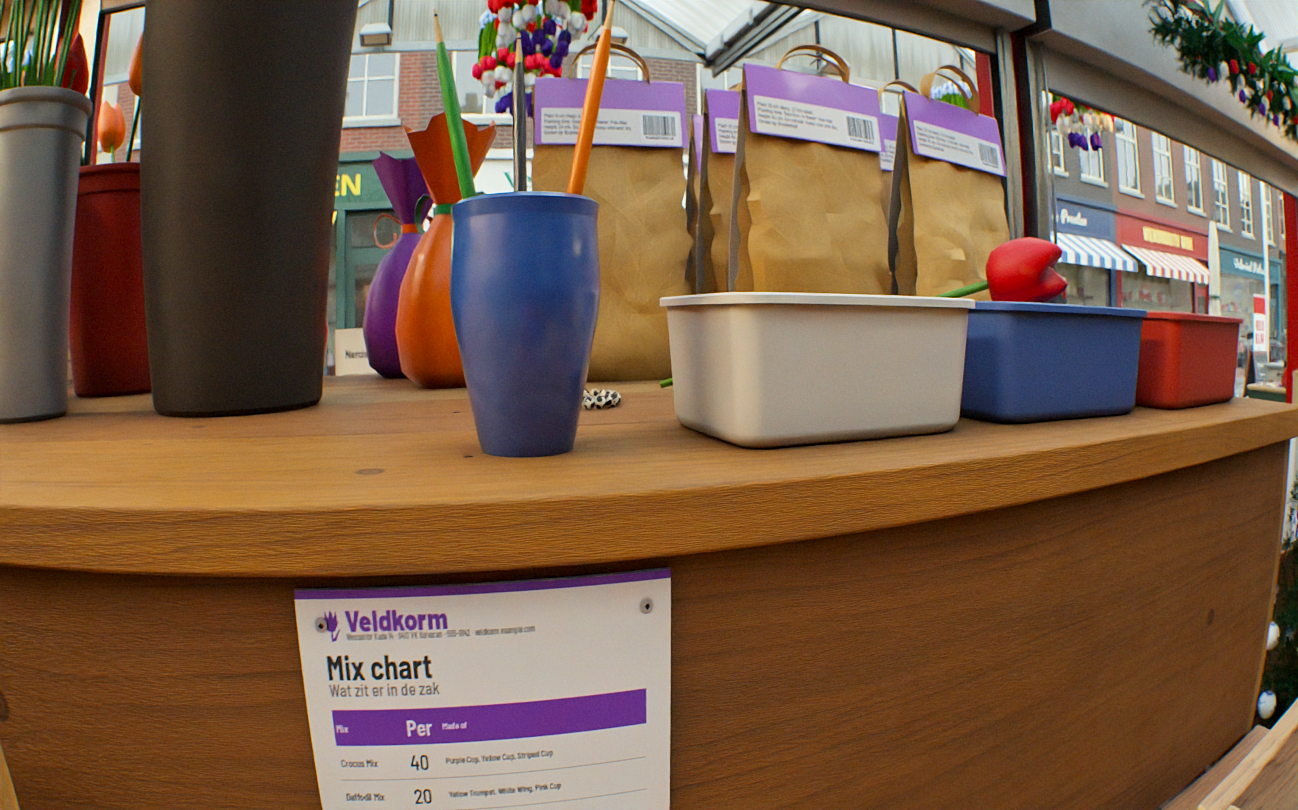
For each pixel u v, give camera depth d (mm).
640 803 301
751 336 354
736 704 313
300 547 253
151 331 497
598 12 5222
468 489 285
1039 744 370
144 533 235
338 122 567
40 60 490
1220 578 424
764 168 734
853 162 758
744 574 311
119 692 243
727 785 315
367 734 270
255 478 294
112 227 639
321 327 575
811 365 364
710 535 294
